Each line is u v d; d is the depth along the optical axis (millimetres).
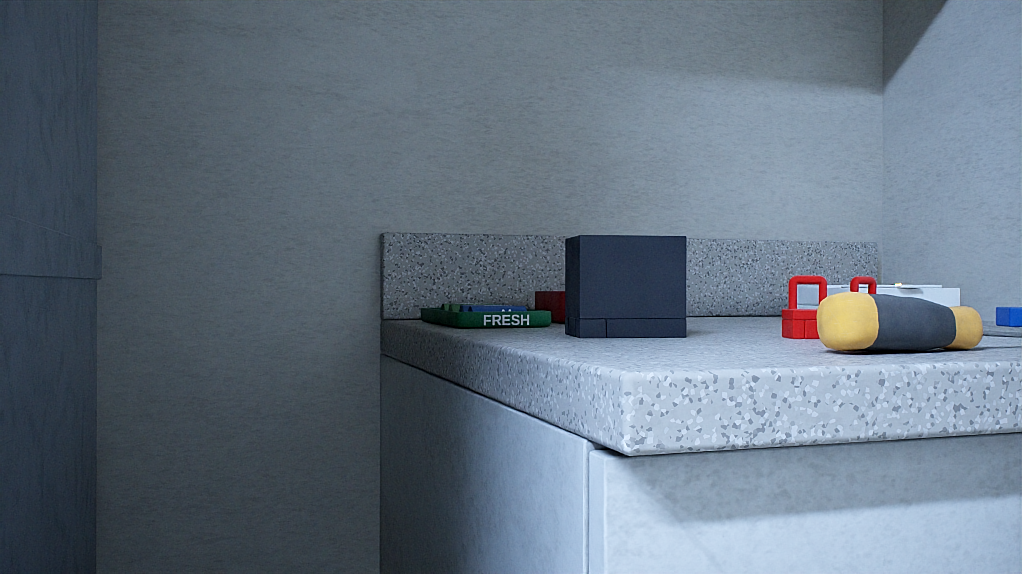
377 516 943
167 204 880
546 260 981
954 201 1027
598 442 402
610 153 1024
